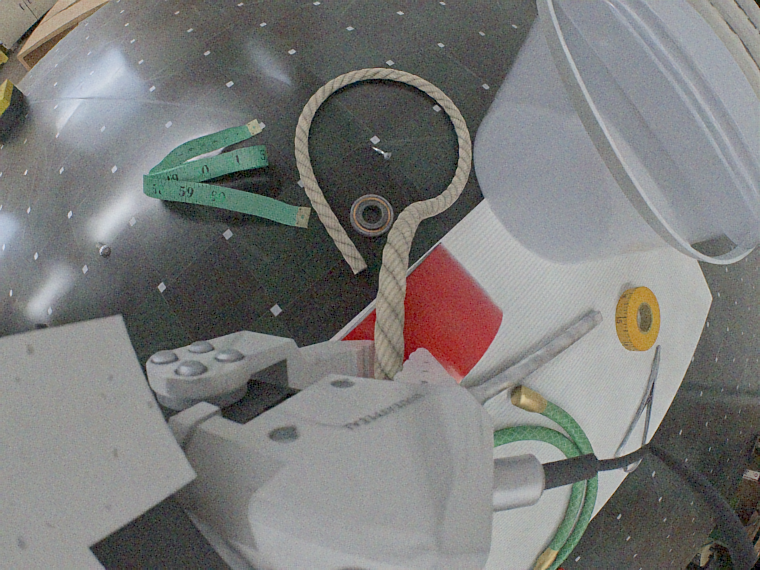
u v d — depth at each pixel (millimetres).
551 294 240
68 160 217
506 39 286
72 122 223
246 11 260
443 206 202
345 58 258
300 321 223
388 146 247
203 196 206
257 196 219
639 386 239
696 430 247
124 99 232
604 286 247
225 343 70
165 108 235
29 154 211
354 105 250
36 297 196
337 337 220
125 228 217
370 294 230
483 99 265
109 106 230
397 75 249
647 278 256
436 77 264
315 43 258
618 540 217
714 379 260
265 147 217
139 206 221
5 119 191
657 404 239
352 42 262
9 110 188
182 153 210
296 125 243
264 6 263
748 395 272
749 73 222
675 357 249
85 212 214
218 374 51
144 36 246
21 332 187
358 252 233
